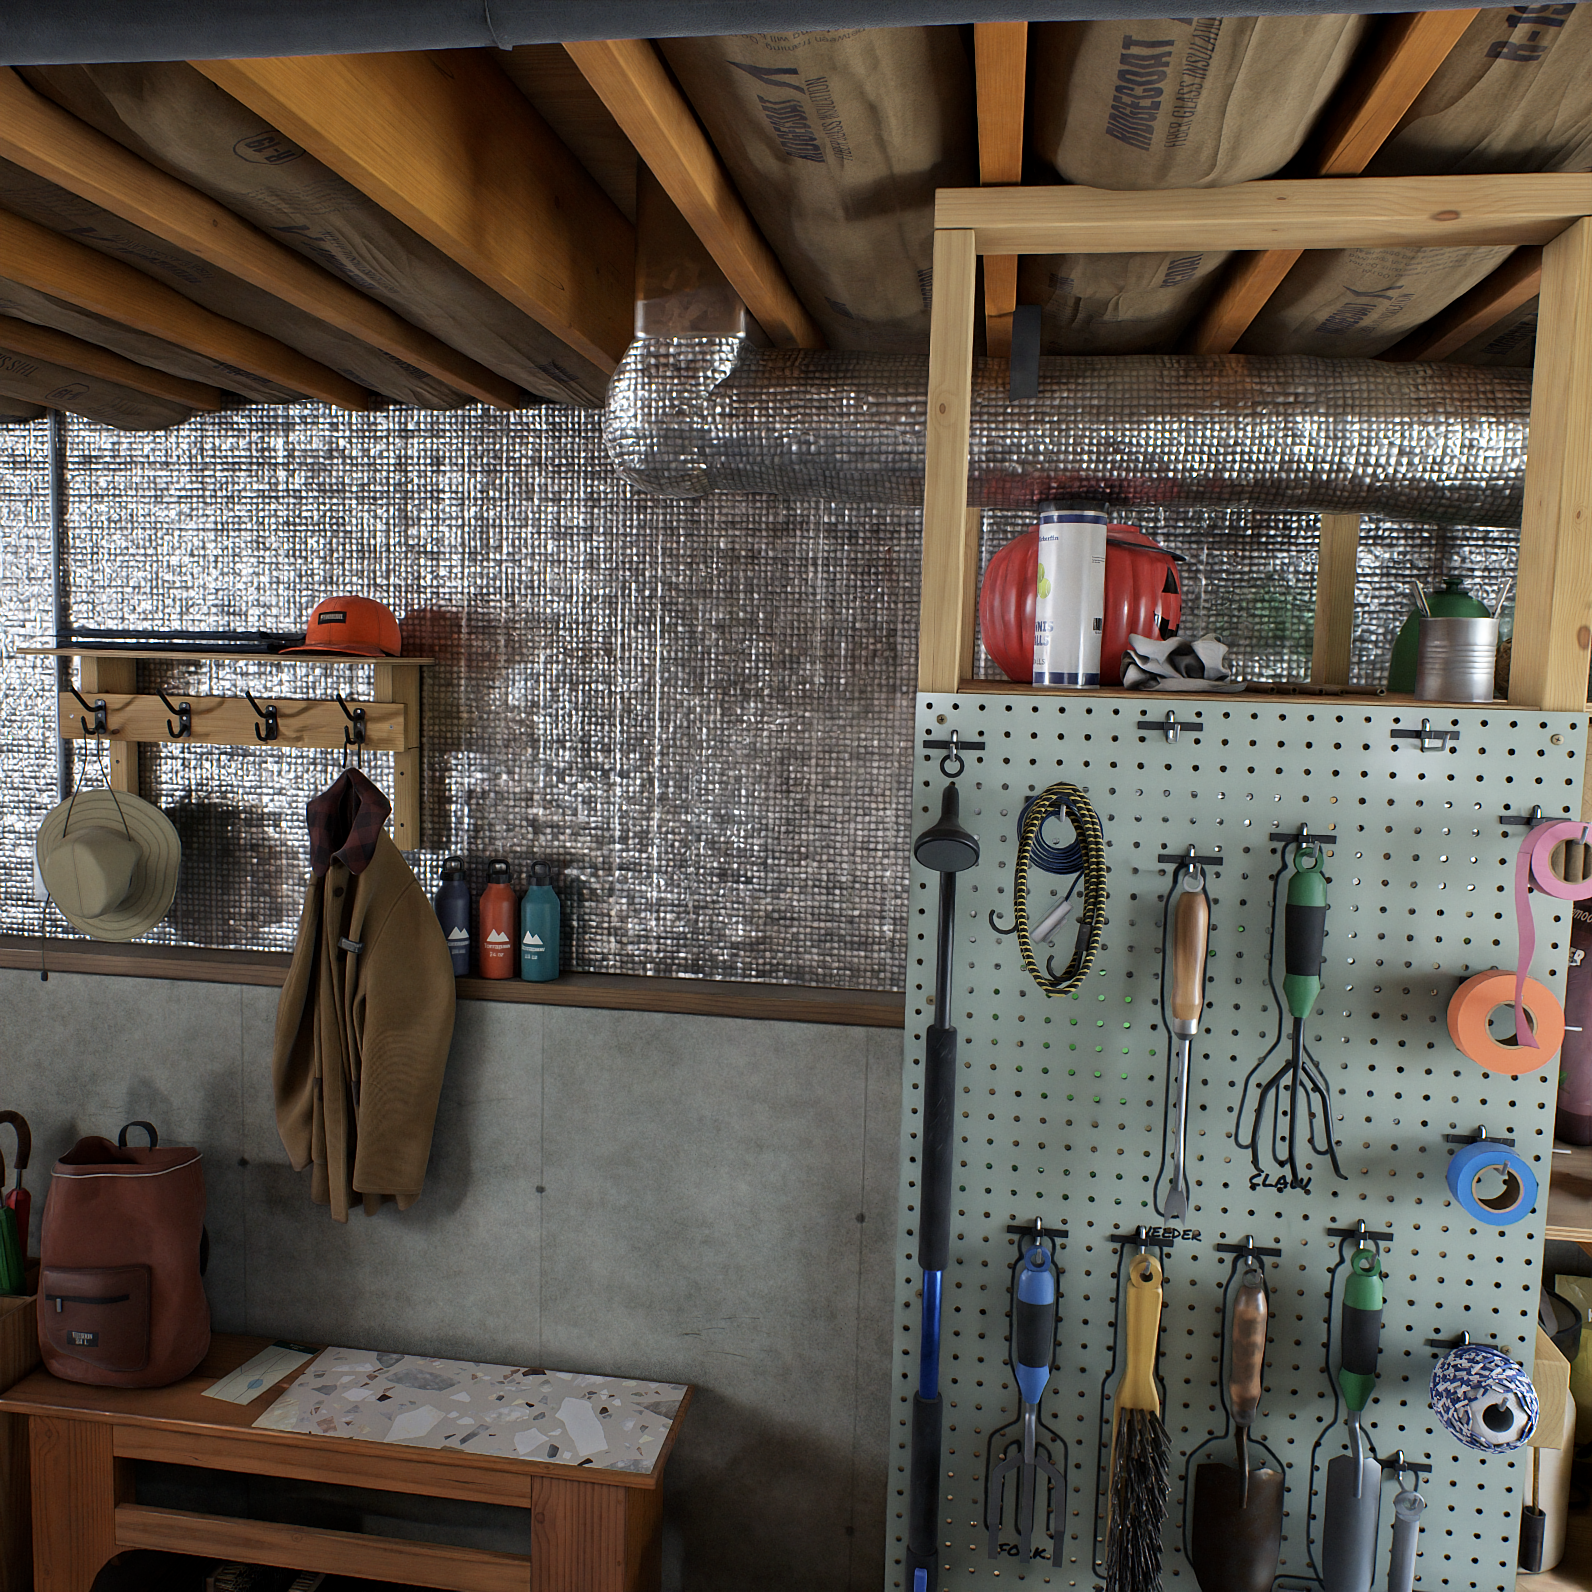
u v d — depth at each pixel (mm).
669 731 2549
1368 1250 1271
